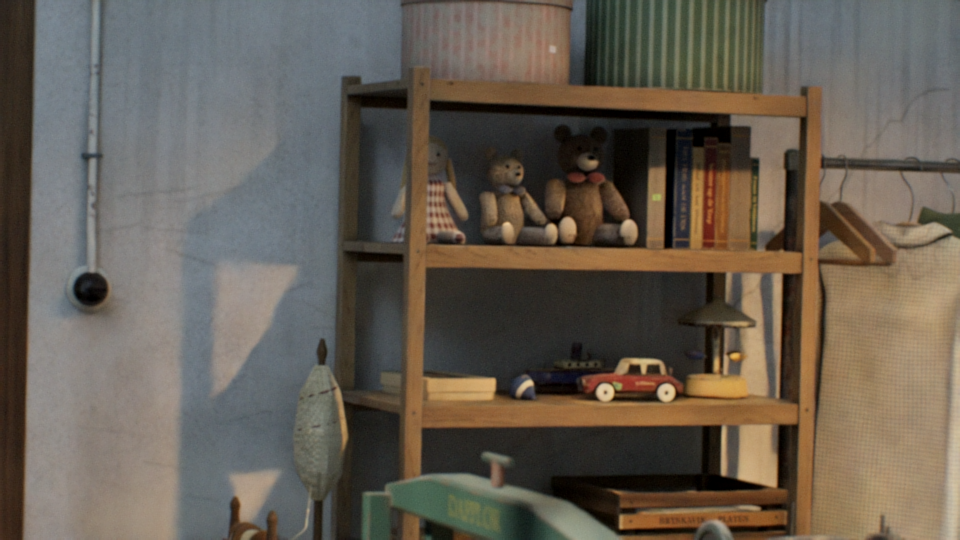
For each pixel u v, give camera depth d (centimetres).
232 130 471.8
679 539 466.5
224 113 471.1
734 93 464.4
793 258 470.1
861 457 507.4
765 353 517.4
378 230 483.7
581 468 501.8
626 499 462.0
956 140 533.9
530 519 283.3
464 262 444.3
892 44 527.1
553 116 497.3
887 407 504.1
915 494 501.9
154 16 465.3
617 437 504.8
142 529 467.1
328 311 480.2
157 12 465.5
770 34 515.8
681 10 463.5
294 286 477.4
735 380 479.4
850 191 524.2
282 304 476.5
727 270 464.8
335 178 480.0
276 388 476.5
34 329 458.2
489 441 493.9
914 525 501.2
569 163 470.1
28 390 458.1
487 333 493.1
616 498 462.8
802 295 470.8
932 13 530.7
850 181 524.1
